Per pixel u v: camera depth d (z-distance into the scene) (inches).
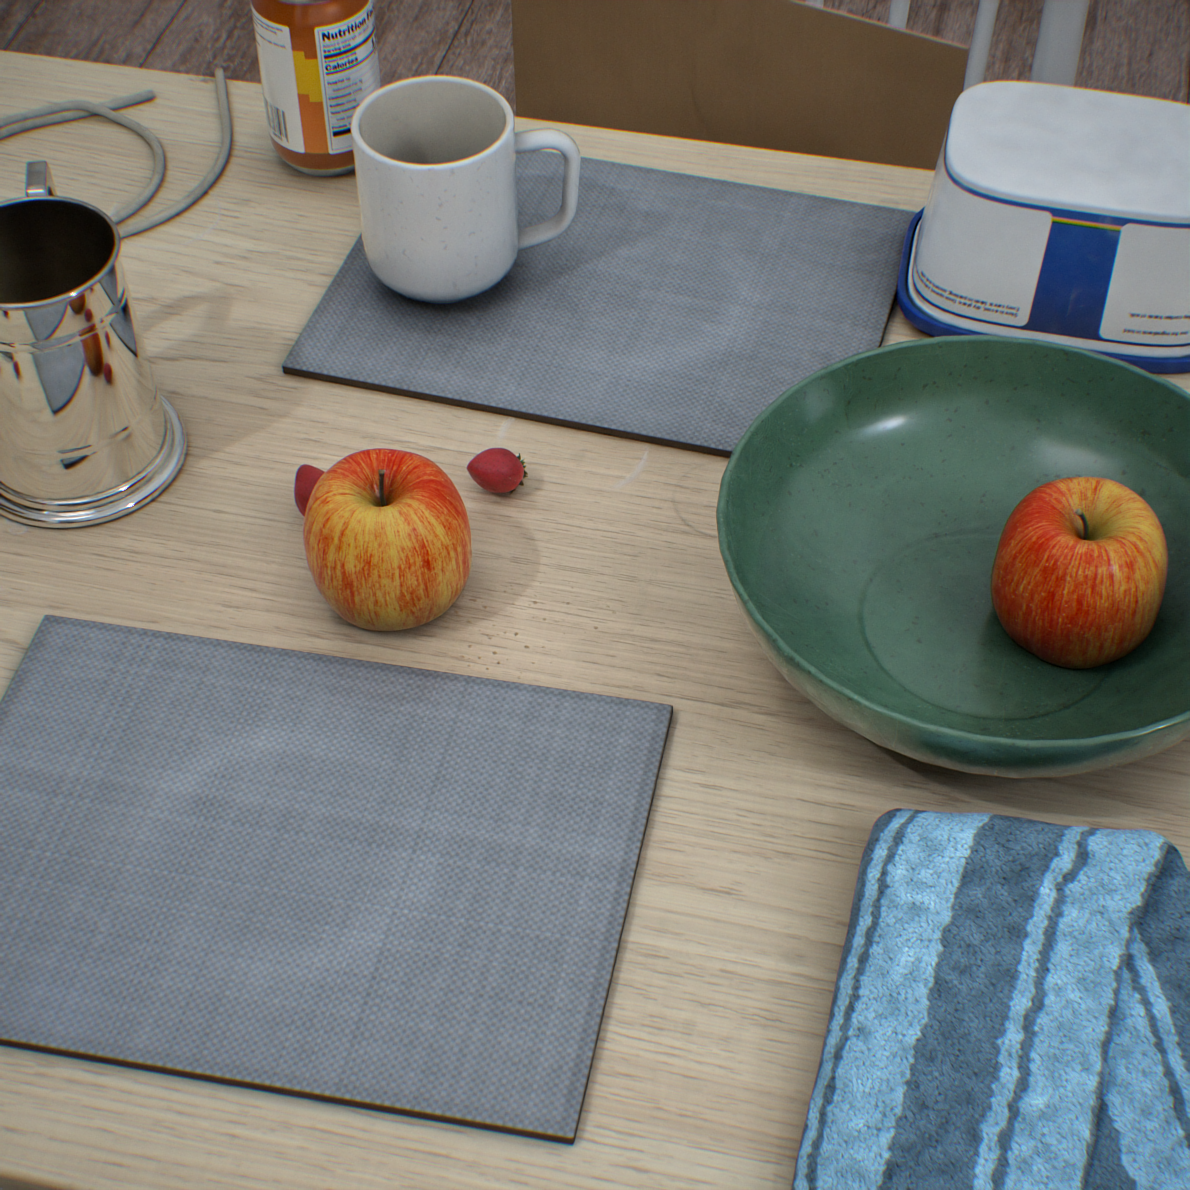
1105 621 36.33
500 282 45.18
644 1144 31.69
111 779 36.15
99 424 39.56
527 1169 31.42
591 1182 31.27
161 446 41.33
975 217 41.95
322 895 34.49
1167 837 35.46
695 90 54.34
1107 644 36.75
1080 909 32.73
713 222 46.55
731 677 37.92
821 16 51.08
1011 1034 31.45
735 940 34.13
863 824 35.69
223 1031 32.78
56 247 40.22
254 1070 32.31
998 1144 30.24
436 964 33.58
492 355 43.57
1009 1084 30.89
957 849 33.27
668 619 38.88
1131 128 42.81
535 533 40.41
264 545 40.24
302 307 45.03
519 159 48.18
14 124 49.29
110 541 40.34
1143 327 42.74
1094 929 32.55
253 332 44.49
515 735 36.74
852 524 39.56
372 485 37.83
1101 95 43.56
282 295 45.31
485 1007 33.04
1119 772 36.40
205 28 105.97
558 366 43.32
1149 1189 30.17
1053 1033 31.45
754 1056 32.69
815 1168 30.57
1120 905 32.72
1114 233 41.41
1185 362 43.12
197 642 38.26
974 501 40.17
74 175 48.28
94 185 48.02
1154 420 39.33
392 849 35.11
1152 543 36.38
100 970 33.55
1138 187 41.49
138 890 34.58
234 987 33.32
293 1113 32.08
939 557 39.52
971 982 31.92
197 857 35.03
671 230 46.36
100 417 39.48
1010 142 42.38
